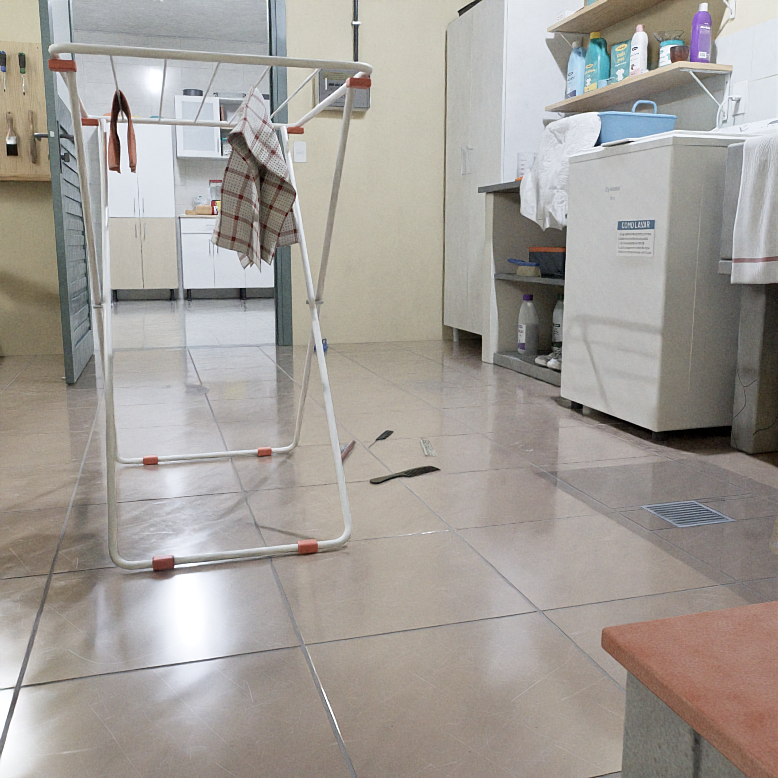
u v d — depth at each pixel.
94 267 1.682
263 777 0.921
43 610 1.339
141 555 1.574
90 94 8.114
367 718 1.036
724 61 3.120
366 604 1.362
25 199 4.241
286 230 1.724
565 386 2.957
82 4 7.132
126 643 1.229
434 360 4.173
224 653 1.199
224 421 2.751
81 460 2.258
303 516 1.798
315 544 1.581
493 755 0.961
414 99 4.752
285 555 1.575
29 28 4.114
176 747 0.976
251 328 5.713
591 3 3.797
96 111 8.156
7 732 1.007
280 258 4.679
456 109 4.605
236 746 0.978
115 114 1.913
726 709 0.396
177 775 0.925
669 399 2.436
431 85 4.767
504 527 1.730
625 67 3.537
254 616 1.318
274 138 1.612
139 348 4.634
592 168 2.705
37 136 3.285
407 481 2.062
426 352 4.475
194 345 4.772
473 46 4.328
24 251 4.282
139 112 8.273
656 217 2.380
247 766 0.941
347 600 1.377
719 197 2.367
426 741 0.988
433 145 4.832
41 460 2.258
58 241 3.327
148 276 8.210
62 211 3.313
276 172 1.597
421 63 4.728
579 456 2.303
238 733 1.004
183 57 1.350
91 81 8.096
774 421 2.321
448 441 2.476
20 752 0.967
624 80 3.350
